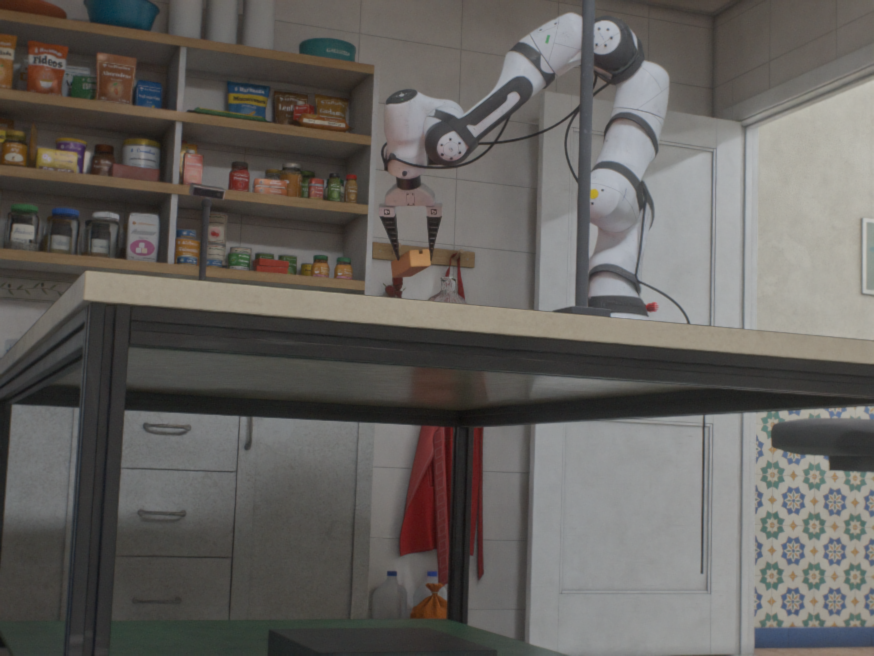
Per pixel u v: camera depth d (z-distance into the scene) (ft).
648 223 8.963
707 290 16.426
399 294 15.439
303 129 14.459
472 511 15.504
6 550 12.643
